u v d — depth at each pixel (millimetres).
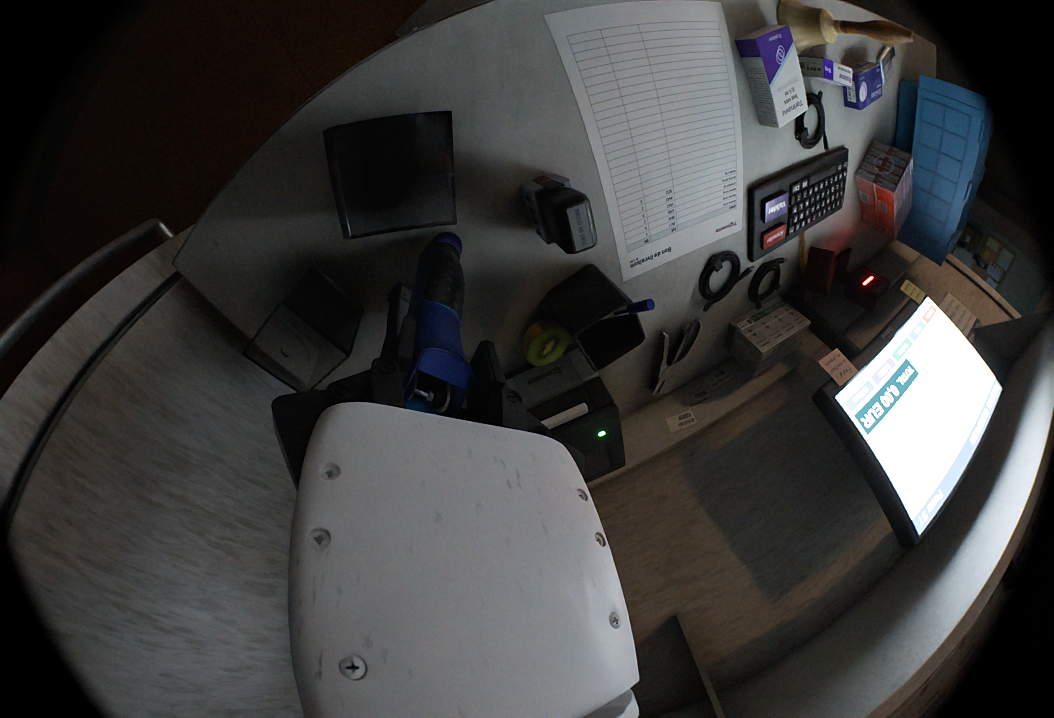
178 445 161
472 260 283
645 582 393
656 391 504
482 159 218
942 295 289
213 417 211
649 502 474
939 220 180
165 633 67
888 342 245
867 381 246
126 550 74
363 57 558
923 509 131
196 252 177
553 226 207
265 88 499
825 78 132
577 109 200
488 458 93
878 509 247
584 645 53
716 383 521
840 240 379
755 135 227
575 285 307
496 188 239
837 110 187
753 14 115
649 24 142
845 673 92
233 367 258
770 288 417
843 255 397
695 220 302
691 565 377
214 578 136
